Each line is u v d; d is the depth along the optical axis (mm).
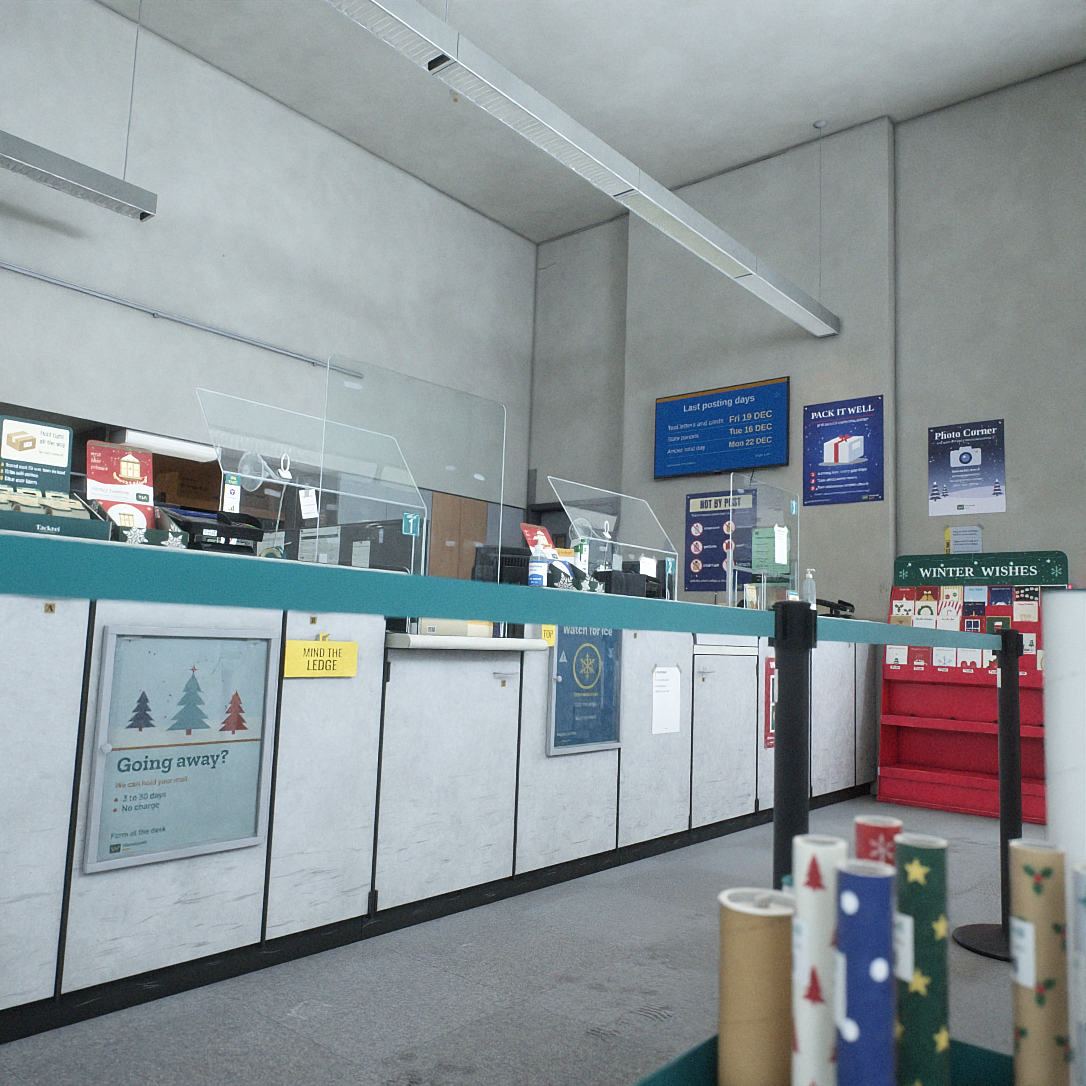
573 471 7786
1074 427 5347
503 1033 2060
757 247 6697
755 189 6761
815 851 731
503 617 1079
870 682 5716
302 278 6347
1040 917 740
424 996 2255
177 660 2205
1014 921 757
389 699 2715
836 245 6294
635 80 5875
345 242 6652
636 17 5283
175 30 5546
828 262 6319
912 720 5428
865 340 6085
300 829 2457
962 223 5893
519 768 3141
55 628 1997
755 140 6519
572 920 2911
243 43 5646
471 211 7703
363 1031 2044
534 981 2380
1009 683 2864
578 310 7947
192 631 2220
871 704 5713
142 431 5446
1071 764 811
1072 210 5480
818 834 4408
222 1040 1974
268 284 6133
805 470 6258
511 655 3141
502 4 5215
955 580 5589
